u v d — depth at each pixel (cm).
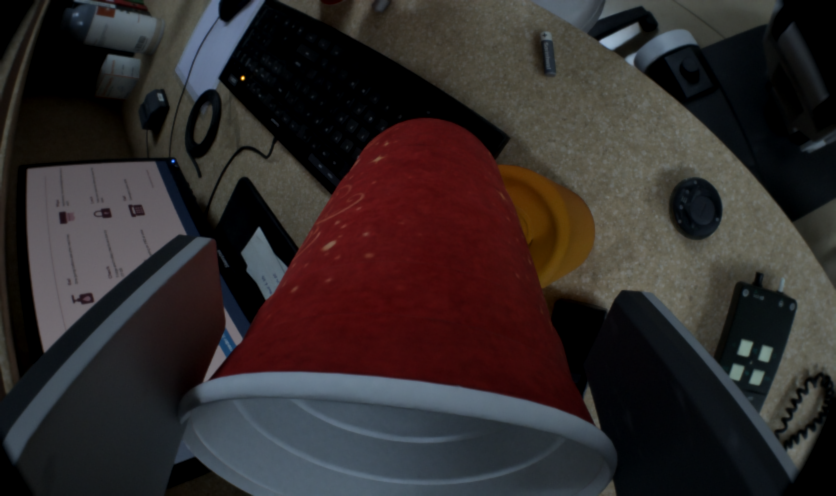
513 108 34.3
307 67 44.6
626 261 29.9
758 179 61.7
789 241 21.4
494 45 34.6
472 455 9.7
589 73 30.2
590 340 30.3
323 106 43.0
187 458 26.9
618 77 28.9
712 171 25.2
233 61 53.3
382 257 6.6
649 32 86.9
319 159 43.6
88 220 36.9
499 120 35.1
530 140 33.7
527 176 21.6
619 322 6.6
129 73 80.5
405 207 7.9
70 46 68.1
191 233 46.5
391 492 9.6
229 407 7.4
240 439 7.9
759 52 57.6
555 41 31.5
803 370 20.0
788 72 33.0
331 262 6.9
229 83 53.3
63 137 68.6
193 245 6.1
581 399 5.6
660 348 5.3
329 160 42.8
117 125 87.0
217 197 59.0
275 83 47.9
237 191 53.9
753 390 21.4
